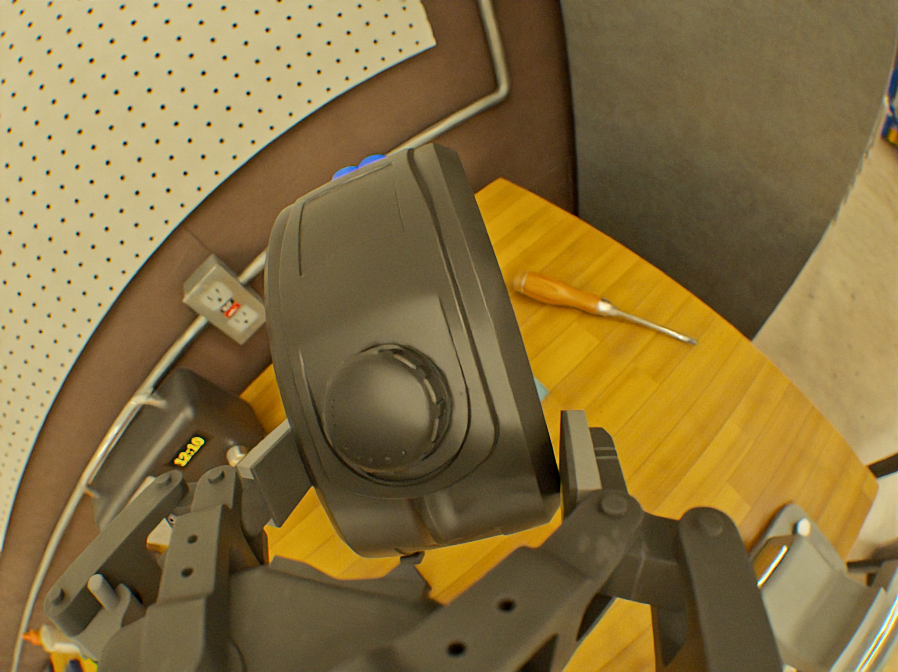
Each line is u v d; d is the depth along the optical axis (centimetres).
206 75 21.9
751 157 32.4
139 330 35.7
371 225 9.7
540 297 41.2
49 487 33.5
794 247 35.4
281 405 46.9
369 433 8.4
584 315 40.7
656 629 5.6
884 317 96.0
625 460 33.4
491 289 9.4
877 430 83.8
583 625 6.0
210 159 28.6
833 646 12.3
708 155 38.4
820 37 11.6
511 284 44.9
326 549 37.4
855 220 117.4
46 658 42.6
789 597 18.0
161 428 30.9
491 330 9.2
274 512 9.5
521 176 61.9
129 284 31.5
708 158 38.7
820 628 14.6
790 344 110.9
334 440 8.6
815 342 107.1
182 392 32.2
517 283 41.5
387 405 8.2
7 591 28.0
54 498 35.0
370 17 26.9
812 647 14.0
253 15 20.0
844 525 22.6
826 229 28.7
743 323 54.7
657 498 31.1
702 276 57.0
